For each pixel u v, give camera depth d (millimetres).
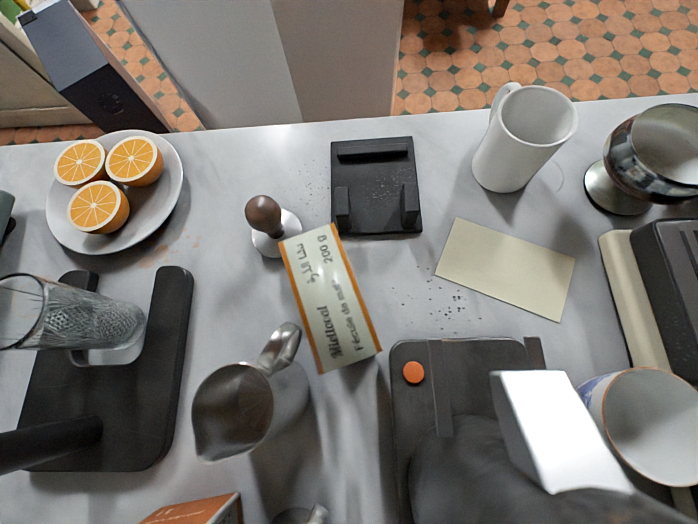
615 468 138
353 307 205
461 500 169
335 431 327
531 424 155
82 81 1045
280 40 549
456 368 316
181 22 772
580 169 396
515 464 161
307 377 344
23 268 418
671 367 287
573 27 1626
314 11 569
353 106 876
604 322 339
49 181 459
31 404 340
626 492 130
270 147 446
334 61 696
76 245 401
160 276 374
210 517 265
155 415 326
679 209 370
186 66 992
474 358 318
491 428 235
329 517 305
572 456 143
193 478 325
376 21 730
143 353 347
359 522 302
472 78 1577
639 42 1562
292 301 374
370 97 922
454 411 304
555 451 145
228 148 451
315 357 197
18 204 451
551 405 161
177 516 283
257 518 309
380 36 778
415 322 355
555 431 151
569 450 145
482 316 351
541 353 241
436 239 383
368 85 873
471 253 373
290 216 389
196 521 263
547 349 335
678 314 277
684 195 300
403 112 1548
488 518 142
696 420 246
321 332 202
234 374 318
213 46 761
